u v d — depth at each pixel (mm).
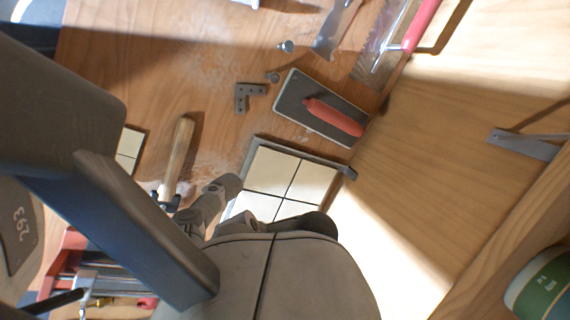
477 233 390
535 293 226
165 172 498
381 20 546
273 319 55
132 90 439
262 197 602
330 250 72
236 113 513
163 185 502
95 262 526
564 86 355
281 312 56
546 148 347
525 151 365
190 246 57
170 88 458
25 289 184
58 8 755
